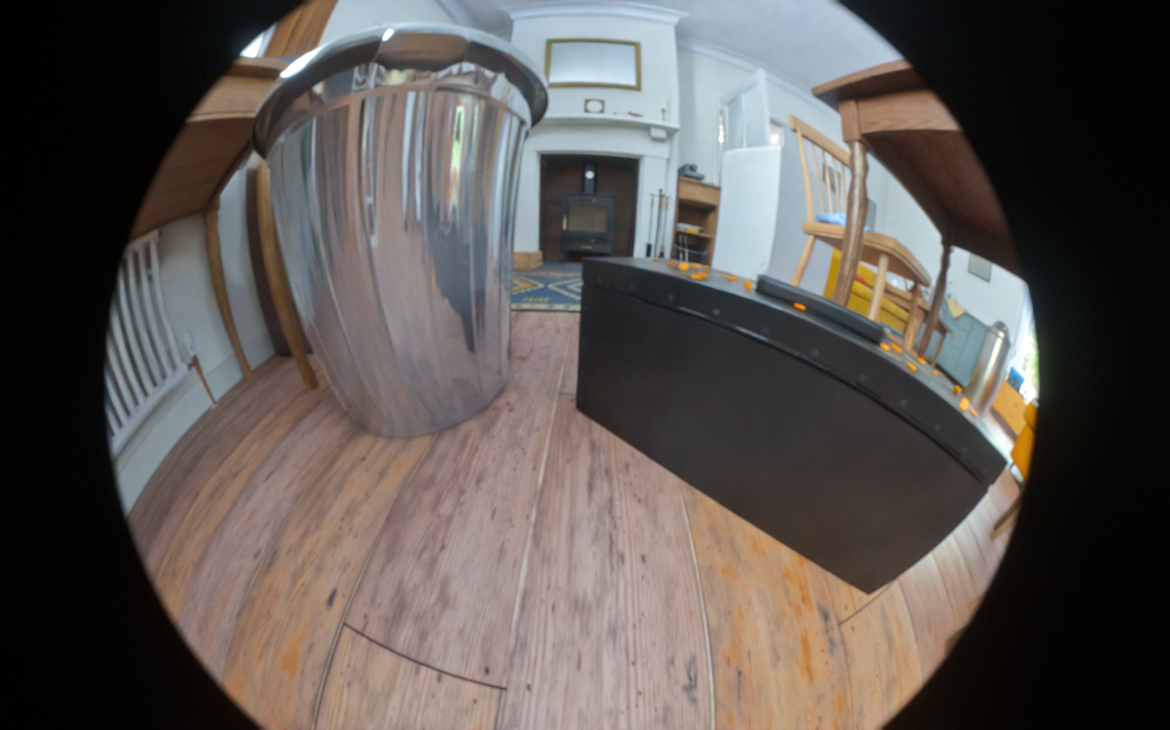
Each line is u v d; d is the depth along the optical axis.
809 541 0.162
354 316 0.207
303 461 0.250
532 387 0.449
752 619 0.132
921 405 0.068
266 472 0.208
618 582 0.186
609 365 0.312
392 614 0.132
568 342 0.617
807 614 0.114
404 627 0.126
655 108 1.218
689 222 2.039
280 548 0.133
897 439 0.088
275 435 0.274
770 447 0.187
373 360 0.242
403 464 0.285
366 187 0.142
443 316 0.265
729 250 1.086
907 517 0.072
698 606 0.157
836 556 0.134
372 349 0.235
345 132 0.097
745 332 0.179
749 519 0.220
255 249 0.330
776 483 0.188
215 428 0.224
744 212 0.916
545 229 2.184
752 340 0.177
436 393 0.307
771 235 0.822
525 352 0.564
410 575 0.170
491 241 0.276
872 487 0.108
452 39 0.069
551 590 0.179
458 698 0.083
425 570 0.179
